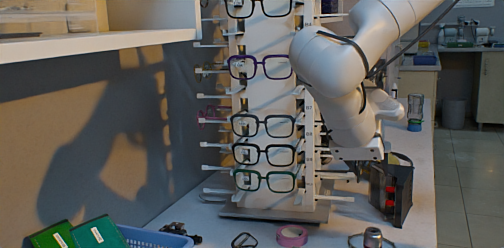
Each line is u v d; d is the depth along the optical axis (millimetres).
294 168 963
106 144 860
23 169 682
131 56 920
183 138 1139
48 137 725
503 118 4534
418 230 924
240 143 869
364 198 1092
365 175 1246
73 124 776
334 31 2396
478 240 2475
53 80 729
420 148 1471
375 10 533
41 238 690
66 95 757
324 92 532
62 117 751
